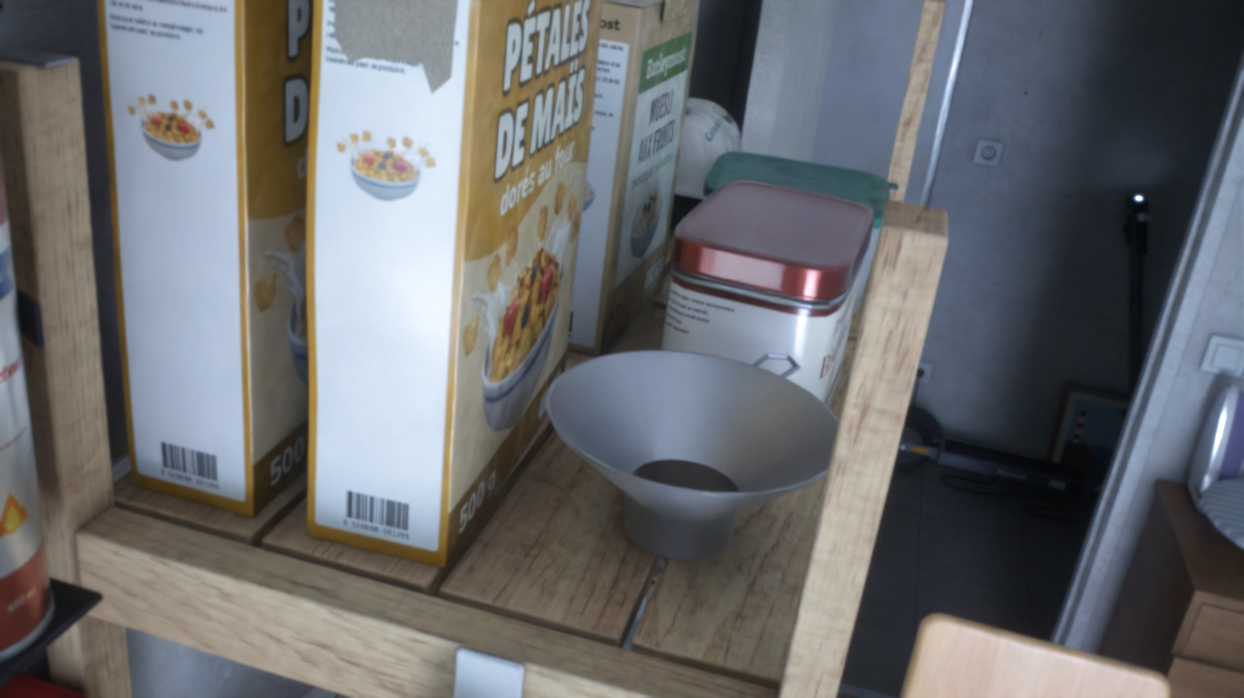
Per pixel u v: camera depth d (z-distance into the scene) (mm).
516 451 560
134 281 465
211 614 468
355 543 485
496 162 436
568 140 538
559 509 533
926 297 332
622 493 552
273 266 468
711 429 550
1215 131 3431
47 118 408
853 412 352
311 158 421
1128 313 3704
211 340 466
